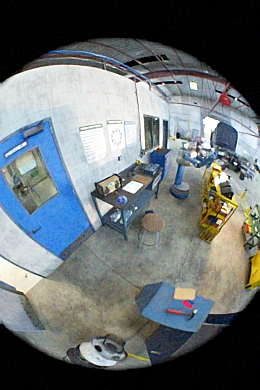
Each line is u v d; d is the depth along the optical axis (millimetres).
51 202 1125
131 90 1196
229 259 956
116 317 853
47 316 705
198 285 932
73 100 727
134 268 1451
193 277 1075
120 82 935
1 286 487
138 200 2327
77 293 1173
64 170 1125
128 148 1931
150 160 2759
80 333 569
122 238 1910
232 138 3430
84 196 1546
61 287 1231
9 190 645
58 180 1102
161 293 469
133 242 1815
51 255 1353
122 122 1489
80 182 1389
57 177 1077
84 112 930
